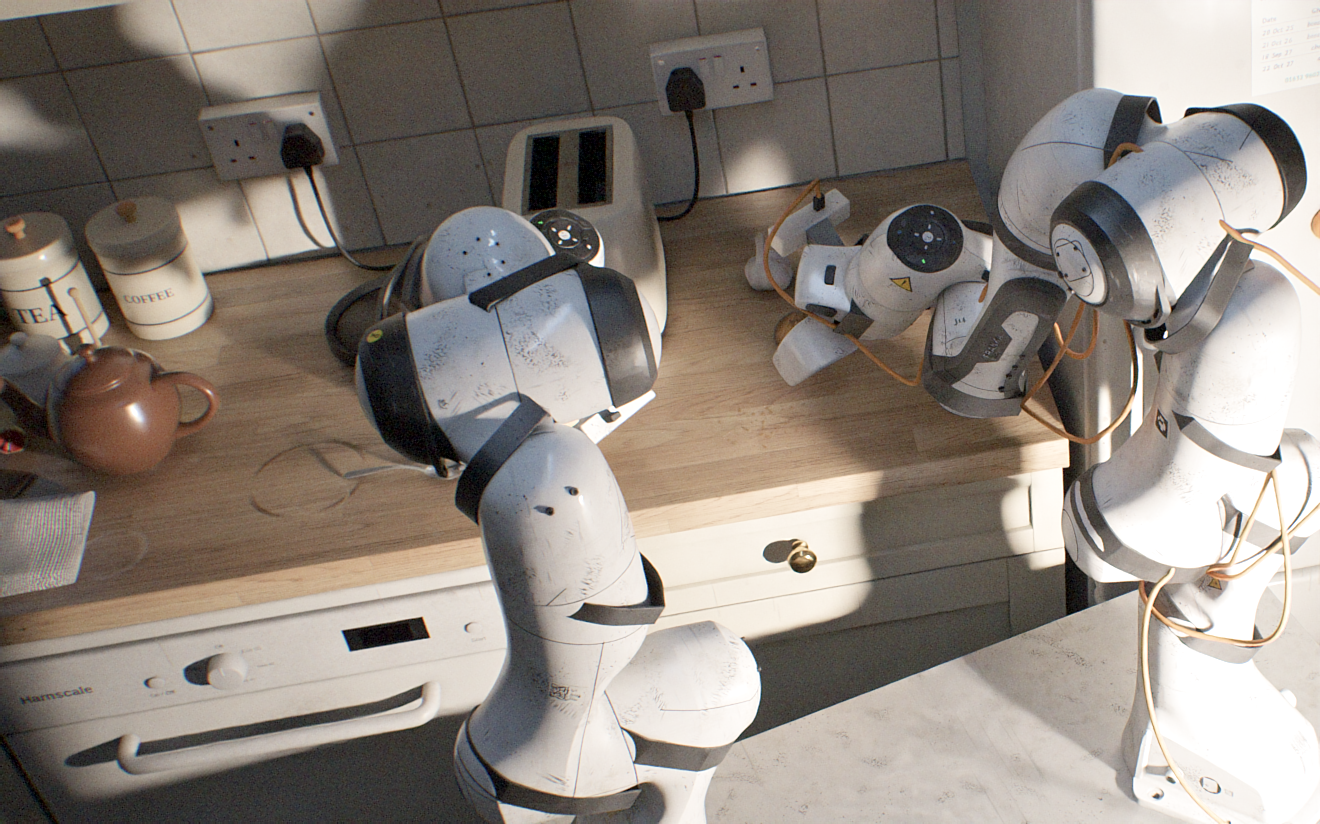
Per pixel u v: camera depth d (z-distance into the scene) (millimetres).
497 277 1318
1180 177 1332
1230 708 1716
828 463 1949
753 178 2370
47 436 2006
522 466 1243
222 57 2135
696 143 2268
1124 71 1624
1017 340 1601
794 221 1832
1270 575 1627
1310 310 1843
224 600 1887
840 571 2056
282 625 1943
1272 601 1979
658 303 2110
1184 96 1652
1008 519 2061
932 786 1814
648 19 2201
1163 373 1441
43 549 1908
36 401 2011
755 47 2213
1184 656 1668
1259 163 1356
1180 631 1643
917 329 2124
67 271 2155
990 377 1665
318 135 2185
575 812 1422
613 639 1331
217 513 1953
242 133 2166
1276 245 1781
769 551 2027
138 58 2118
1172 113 1661
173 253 2161
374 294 2228
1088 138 1402
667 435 2004
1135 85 1635
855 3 2236
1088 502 1557
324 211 2232
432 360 1245
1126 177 1336
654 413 2036
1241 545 1568
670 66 2209
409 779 2138
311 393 2108
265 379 2135
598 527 1271
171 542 1922
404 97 2209
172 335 2209
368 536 1908
